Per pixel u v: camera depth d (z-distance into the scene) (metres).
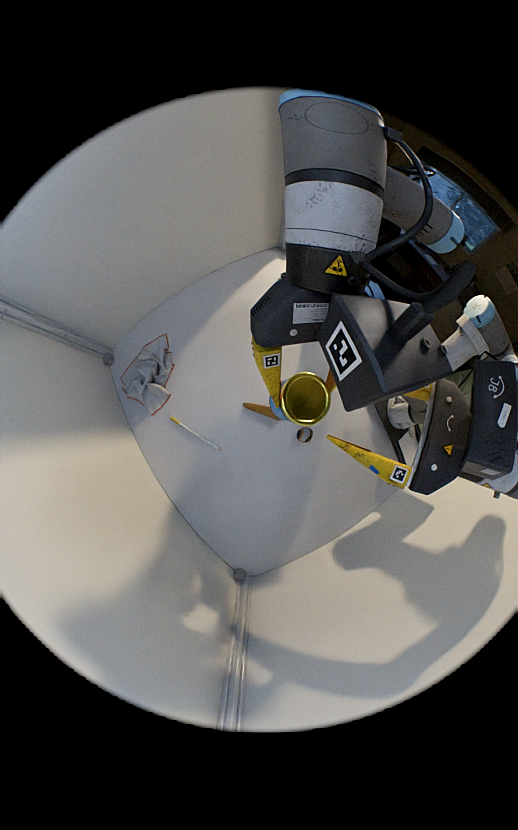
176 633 0.109
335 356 0.071
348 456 0.481
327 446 0.482
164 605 0.162
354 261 0.059
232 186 0.183
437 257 0.696
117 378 0.485
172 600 0.189
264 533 0.470
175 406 0.483
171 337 0.491
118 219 0.119
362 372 0.055
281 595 0.325
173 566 0.282
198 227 0.286
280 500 0.475
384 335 0.050
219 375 0.487
